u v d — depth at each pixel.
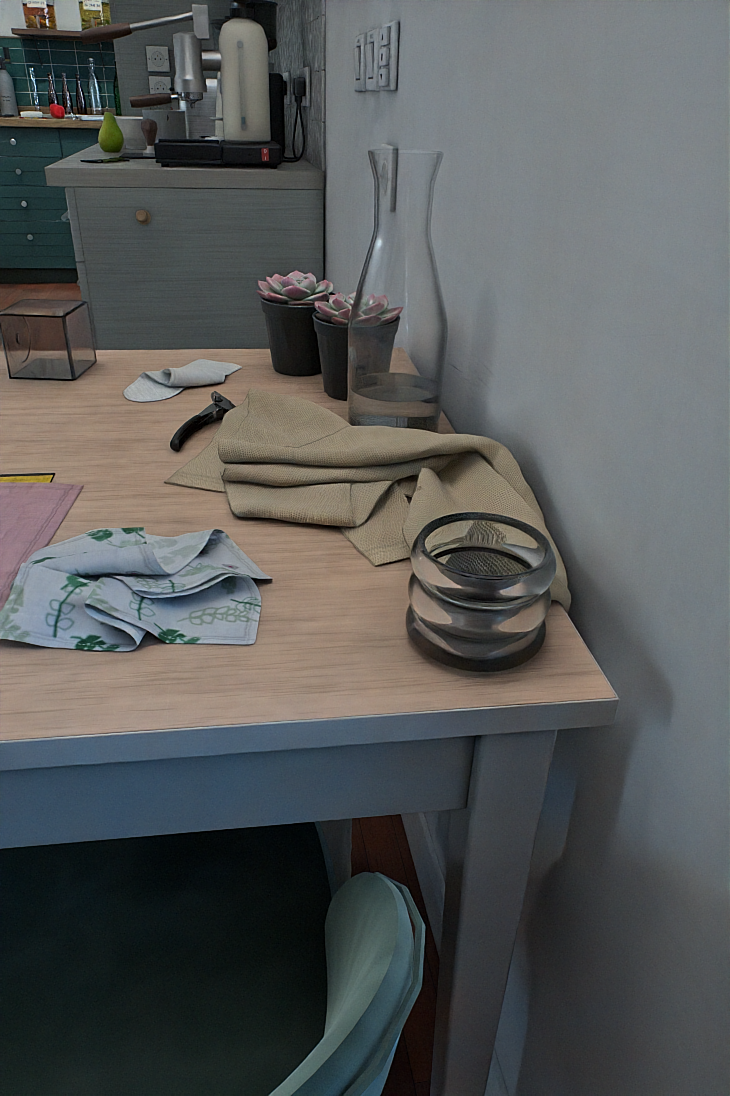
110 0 2.935
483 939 0.595
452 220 0.860
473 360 0.819
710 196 0.410
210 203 1.797
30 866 0.676
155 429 0.799
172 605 0.522
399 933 0.395
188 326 1.926
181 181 1.764
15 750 0.416
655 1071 0.529
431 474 0.660
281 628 0.507
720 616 0.425
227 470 0.672
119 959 0.606
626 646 0.531
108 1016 0.568
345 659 0.480
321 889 0.669
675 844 0.486
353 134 1.421
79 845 0.695
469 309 0.821
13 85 4.721
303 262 1.898
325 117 1.749
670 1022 0.505
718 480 0.419
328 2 1.605
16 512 0.628
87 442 0.765
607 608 0.555
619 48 0.491
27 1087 0.525
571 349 0.586
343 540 0.609
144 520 0.629
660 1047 0.521
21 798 0.480
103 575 0.551
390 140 1.132
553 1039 0.715
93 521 0.625
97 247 1.802
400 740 0.449
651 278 0.471
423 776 0.517
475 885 0.561
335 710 0.440
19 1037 0.554
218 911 0.641
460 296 0.849
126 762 0.477
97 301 1.860
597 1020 0.617
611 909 0.580
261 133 1.835
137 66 3.051
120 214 1.777
